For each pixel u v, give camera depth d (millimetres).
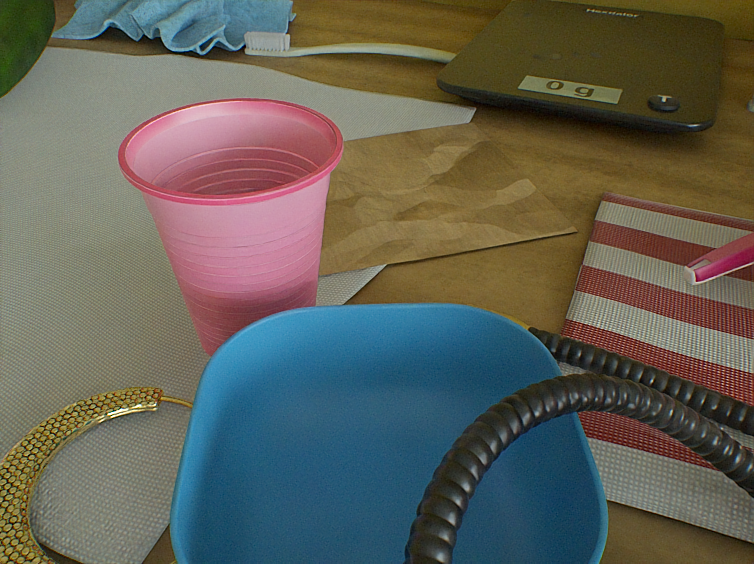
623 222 321
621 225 319
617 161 378
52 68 492
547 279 292
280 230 206
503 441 150
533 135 405
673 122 379
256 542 183
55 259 302
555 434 182
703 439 181
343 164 371
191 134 238
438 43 539
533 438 196
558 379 166
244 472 197
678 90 414
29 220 328
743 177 364
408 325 210
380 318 208
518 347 200
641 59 458
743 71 490
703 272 274
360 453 211
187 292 228
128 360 251
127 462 214
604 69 443
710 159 380
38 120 421
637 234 313
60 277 292
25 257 304
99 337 261
